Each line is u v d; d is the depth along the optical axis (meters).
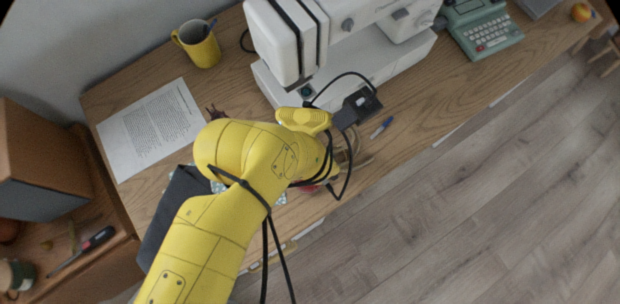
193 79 0.720
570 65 1.586
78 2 0.549
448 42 0.743
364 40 0.642
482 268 1.315
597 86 1.554
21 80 0.598
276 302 1.289
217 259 0.226
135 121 0.693
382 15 0.498
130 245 0.751
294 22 0.418
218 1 0.779
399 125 0.686
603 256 1.311
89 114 0.701
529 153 1.450
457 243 1.345
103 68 0.735
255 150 0.257
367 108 0.404
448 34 0.749
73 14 0.564
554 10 0.779
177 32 0.656
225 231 0.234
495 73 0.721
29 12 0.485
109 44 0.687
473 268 1.316
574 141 1.466
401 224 1.369
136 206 0.643
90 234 0.716
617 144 1.462
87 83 0.741
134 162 0.668
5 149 0.490
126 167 0.665
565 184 1.408
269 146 0.258
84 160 0.753
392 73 0.686
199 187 0.645
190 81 0.719
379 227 1.366
